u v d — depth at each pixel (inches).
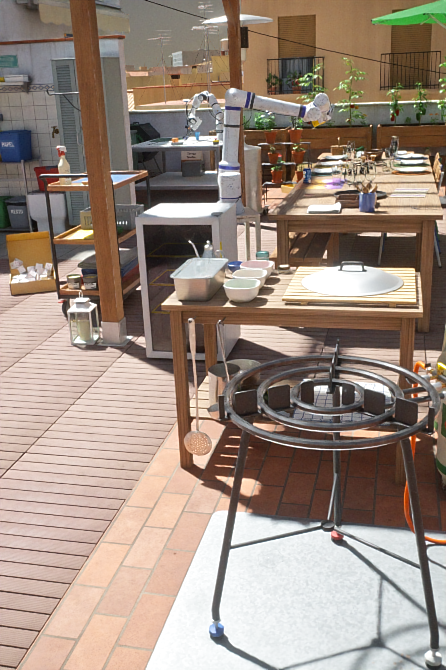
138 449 131.28
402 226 176.12
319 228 180.80
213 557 100.83
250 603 91.76
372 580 94.91
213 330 135.79
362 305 109.48
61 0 355.72
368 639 85.12
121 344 182.45
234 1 295.40
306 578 95.83
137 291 229.09
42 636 87.90
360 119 433.49
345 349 173.92
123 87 314.49
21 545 105.43
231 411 77.21
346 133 415.17
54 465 127.08
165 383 159.12
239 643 85.38
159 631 87.83
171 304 114.06
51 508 114.27
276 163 359.49
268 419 120.38
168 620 89.50
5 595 95.28
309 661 82.33
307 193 209.74
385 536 103.71
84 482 121.27
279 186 427.78
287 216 180.01
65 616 91.02
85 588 95.89
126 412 146.10
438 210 176.66
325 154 360.54
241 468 79.91
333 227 179.94
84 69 162.51
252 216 209.58
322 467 122.60
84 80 163.33
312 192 211.08
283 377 86.24
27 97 323.48
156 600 93.07
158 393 154.25
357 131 413.47
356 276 114.15
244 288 111.32
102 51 309.65
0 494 118.81
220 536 105.36
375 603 90.80
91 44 160.36
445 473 111.06
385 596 91.93
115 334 182.64
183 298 115.21
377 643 84.47
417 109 424.61
